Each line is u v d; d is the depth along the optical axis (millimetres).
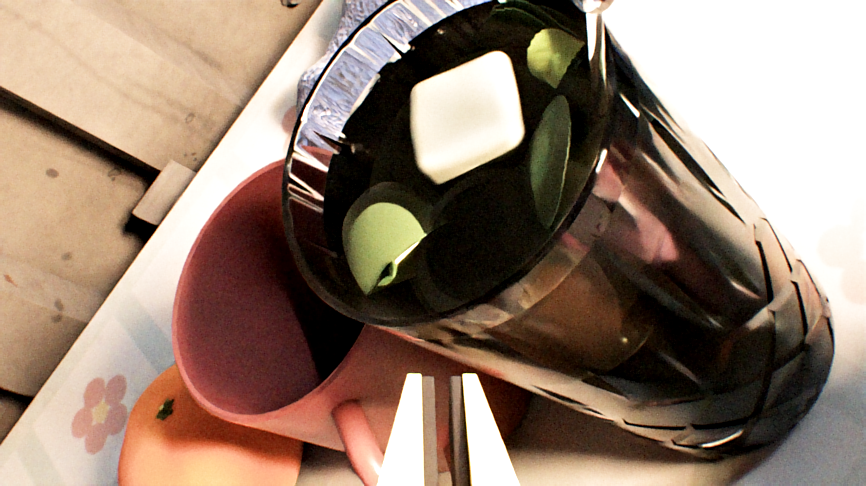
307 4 562
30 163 517
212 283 360
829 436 316
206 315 357
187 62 524
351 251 247
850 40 355
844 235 334
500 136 231
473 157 235
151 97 511
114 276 574
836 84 352
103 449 481
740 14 381
